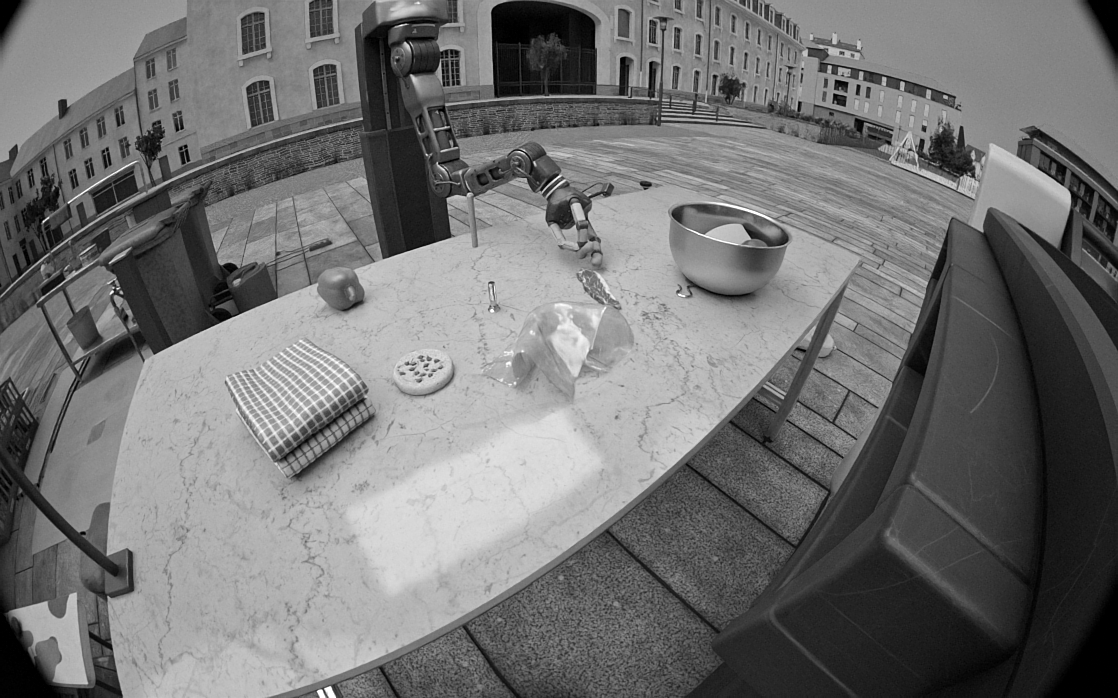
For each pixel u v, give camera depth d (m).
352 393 0.393
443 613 0.251
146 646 0.116
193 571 0.220
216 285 2.102
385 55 0.834
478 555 0.300
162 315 1.297
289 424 0.333
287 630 0.208
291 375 0.394
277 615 0.217
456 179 0.855
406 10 0.659
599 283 0.684
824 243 0.923
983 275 0.142
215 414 0.411
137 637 0.117
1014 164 0.228
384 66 0.846
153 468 0.308
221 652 0.162
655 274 0.735
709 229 0.768
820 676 0.057
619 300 0.655
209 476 0.325
